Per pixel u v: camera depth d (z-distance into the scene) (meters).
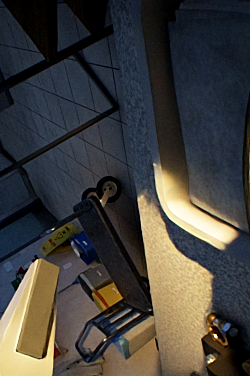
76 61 1.939
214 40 0.119
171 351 0.486
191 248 0.264
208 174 0.164
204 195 0.176
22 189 5.649
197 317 0.330
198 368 0.417
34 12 1.078
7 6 1.245
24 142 4.358
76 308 3.868
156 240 0.315
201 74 0.134
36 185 5.298
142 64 0.152
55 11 1.025
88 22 1.201
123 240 2.954
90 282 3.596
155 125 0.169
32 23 1.138
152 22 0.138
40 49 1.199
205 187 0.171
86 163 2.719
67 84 2.220
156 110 0.163
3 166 5.682
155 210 0.283
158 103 0.161
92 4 1.121
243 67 0.115
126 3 0.178
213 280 0.261
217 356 0.291
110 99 1.804
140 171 0.269
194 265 0.275
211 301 0.284
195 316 0.333
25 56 2.623
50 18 1.038
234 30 0.110
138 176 0.277
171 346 0.471
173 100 0.163
